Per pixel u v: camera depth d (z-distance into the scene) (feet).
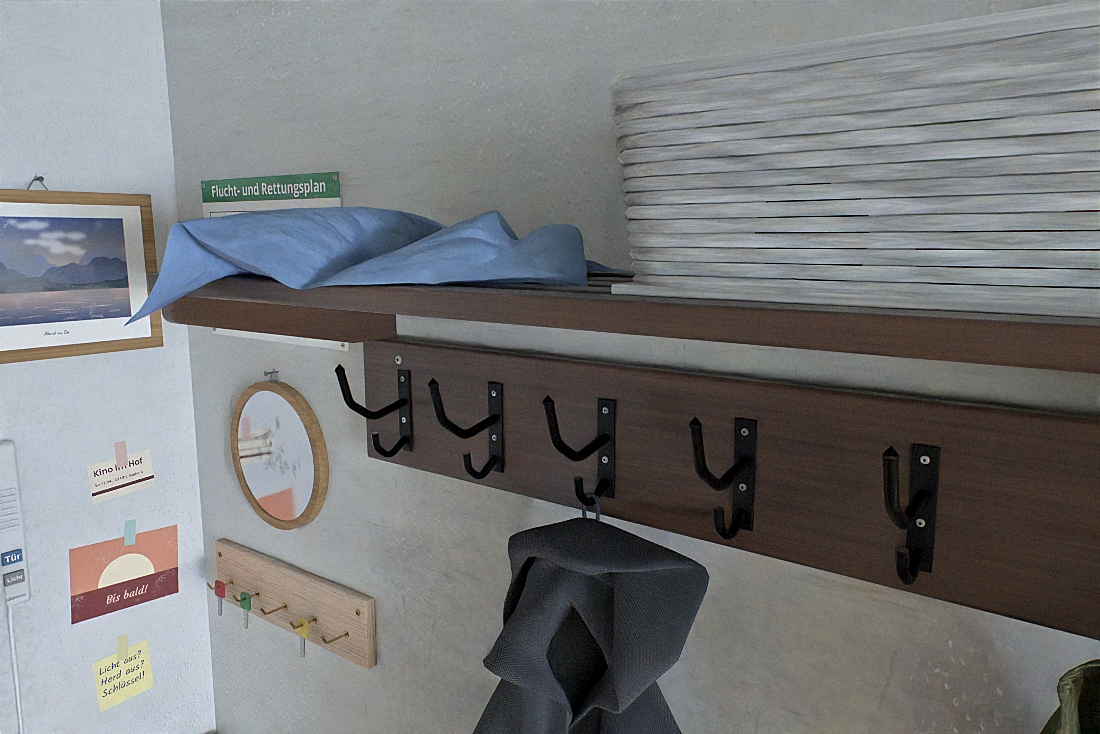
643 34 2.294
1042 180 1.102
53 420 3.587
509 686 2.497
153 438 3.934
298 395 3.493
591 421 2.454
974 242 1.161
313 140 3.235
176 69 3.760
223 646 4.199
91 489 3.735
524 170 2.613
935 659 2.033
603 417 2.413
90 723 3.848
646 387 2.319
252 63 3.408
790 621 2.255
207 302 2.443
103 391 3.735
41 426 3.553
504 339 2.760
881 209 1.224
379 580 3.348
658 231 1.468
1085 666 1.600
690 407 2.241
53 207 3.460
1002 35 1.089
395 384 2.975
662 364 2.395
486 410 2.714
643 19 2.288
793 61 1.256
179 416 4.023
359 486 3.348
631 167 1.496
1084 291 1.096
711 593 2.396
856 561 2.015
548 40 2.492
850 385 2.069
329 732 3.710
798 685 2.266
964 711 2.008
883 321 1.157
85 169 3.587
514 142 2.623
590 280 2.076
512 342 2.740
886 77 1.191
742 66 1.304
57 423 3.600
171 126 3.852
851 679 2.171
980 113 1.122
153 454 3.942
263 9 3.316
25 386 3.490
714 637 2.410
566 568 2.244
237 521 3.962
